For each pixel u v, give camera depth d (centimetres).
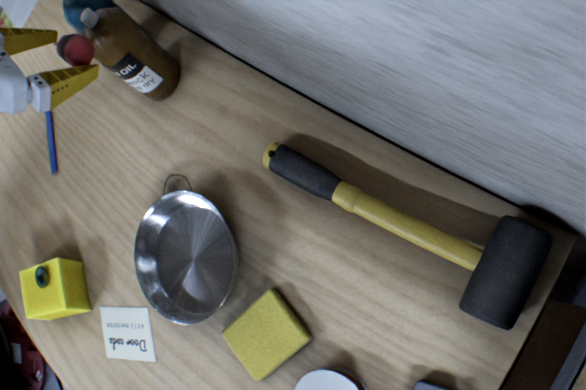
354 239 48.4
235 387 42.1
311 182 47.6
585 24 15.9
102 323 43.1
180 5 46.8
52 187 49.1
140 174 50.3
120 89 54.4
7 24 66.0
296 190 50.1
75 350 41.2
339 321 45.4
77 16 42.1
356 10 24.1
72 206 48.3
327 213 49.3
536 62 20.0
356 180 50.5
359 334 45.0
